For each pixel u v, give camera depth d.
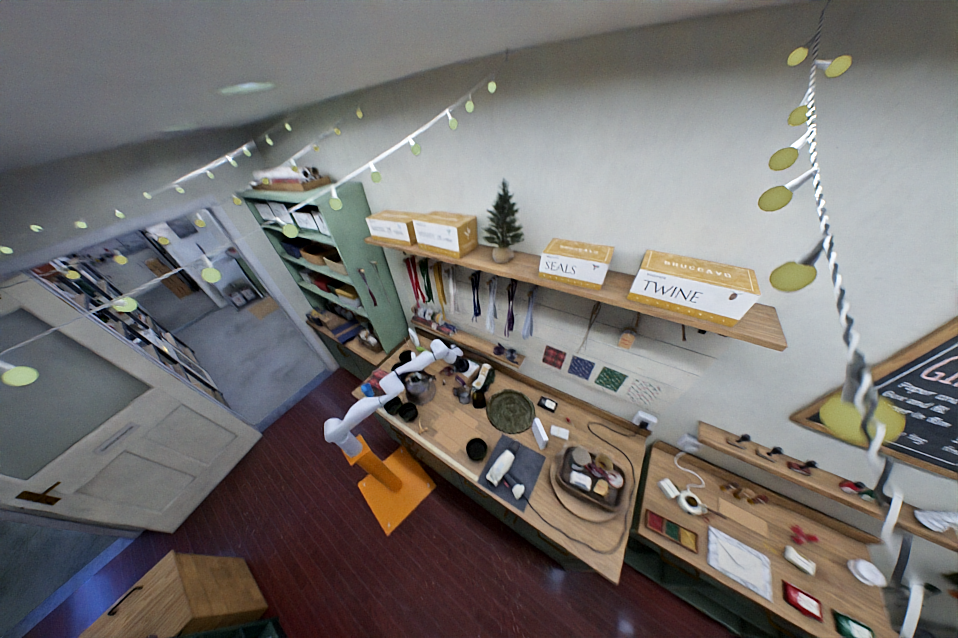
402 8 0.312
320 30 0.340
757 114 0.493
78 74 0.300
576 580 1.543
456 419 1.513
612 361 1.129
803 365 0.718
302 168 1.291
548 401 1.522
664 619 1.364
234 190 1.752
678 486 1.172
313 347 2.771
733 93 0.495
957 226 0.417
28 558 1.832
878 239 0.491
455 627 1.443
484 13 0.365
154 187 1.427
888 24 0.346
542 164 0.809
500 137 0.828
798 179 0.195
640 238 0.780
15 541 1.932
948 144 0.376
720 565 0.939
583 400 1.451
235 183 1.741
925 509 0.729
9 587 1.688
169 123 0.874
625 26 0.498
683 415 1.103
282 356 3.421
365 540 1.815
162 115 0.703
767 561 0.926
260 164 1.819
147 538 1.910
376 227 1.263
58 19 0.187
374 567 1.693
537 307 1.189
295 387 2.985
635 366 1.072
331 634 1.459
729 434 1.001
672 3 0.378
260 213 1.845
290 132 1.436
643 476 1.306
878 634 0.746
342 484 2.126
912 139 0.396
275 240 2.037
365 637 1.440
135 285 5.444
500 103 0.762
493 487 1.221
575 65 0.611
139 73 0.351
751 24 0.427
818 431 0.800
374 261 1.587
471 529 1.810
